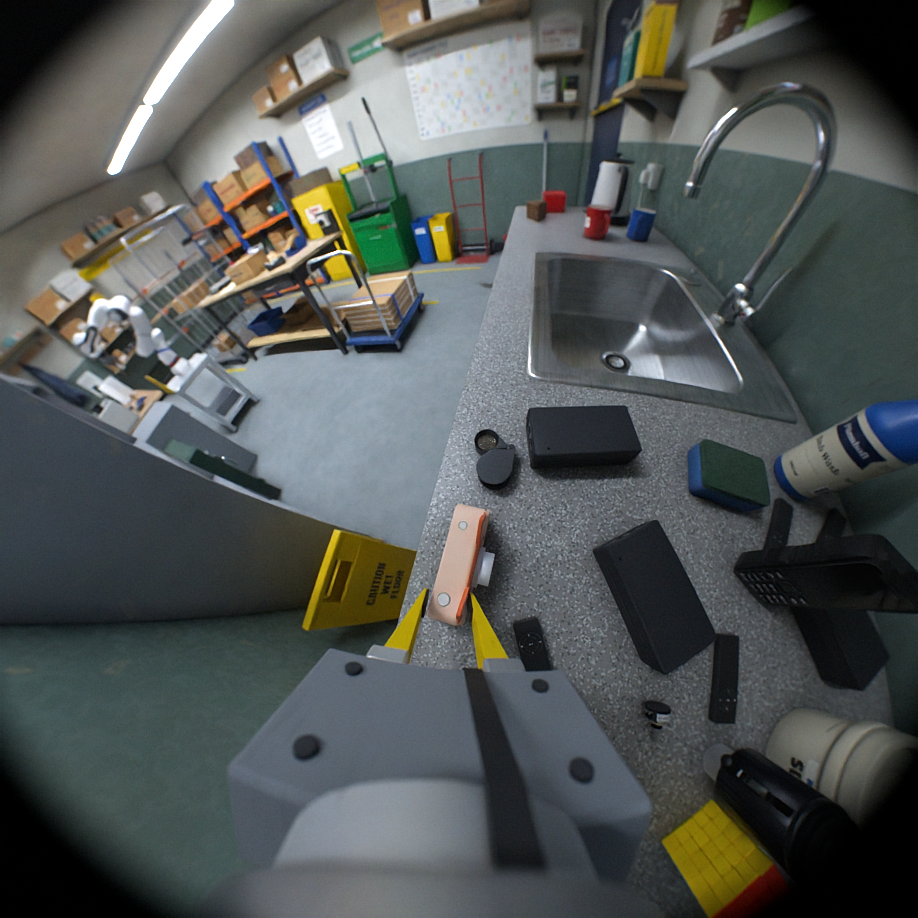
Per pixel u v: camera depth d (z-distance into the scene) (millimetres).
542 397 314
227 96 1144
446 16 685
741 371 275
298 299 2111
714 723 106
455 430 311
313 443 1537
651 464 243
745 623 139
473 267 2489
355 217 2310
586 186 1527
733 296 290
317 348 2155
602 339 584
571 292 604
